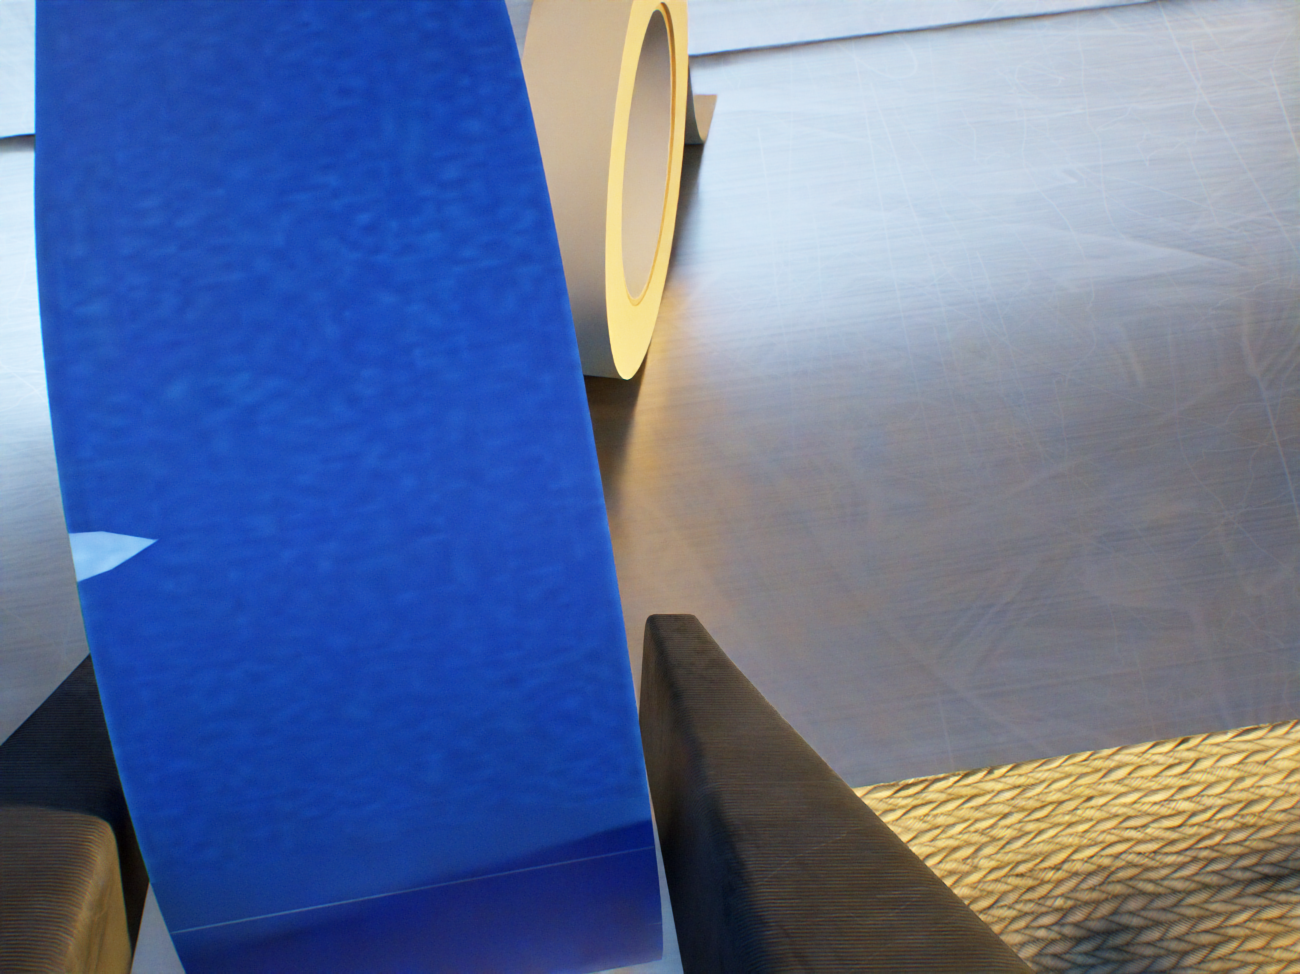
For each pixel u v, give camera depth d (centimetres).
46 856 11.4
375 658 11.7
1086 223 45.9
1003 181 47.1
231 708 11.6
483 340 11.7
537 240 11.9
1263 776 34.6
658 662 14.4
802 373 42.6
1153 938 32.4
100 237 11.9
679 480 40.5
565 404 11.6
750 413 41.8
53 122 12.5
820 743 35.8
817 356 43.0
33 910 10.8
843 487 40.2
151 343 11.6
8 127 48.9
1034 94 49.5
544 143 36.2
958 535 39.2
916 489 40.1
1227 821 34.0
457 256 11.8
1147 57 50.5
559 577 11.7
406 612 11.6
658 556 39.0
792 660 37.1
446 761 11.9
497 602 11.7
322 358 11.6
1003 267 44.9
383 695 11.7
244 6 13.4
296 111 12.5
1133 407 41.6
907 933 11.0
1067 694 36.4
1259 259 44.8
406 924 12.7
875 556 38.9
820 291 44.5
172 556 11.5
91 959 11.0
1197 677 36.6
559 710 11.9
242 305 11.7
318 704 11.7
